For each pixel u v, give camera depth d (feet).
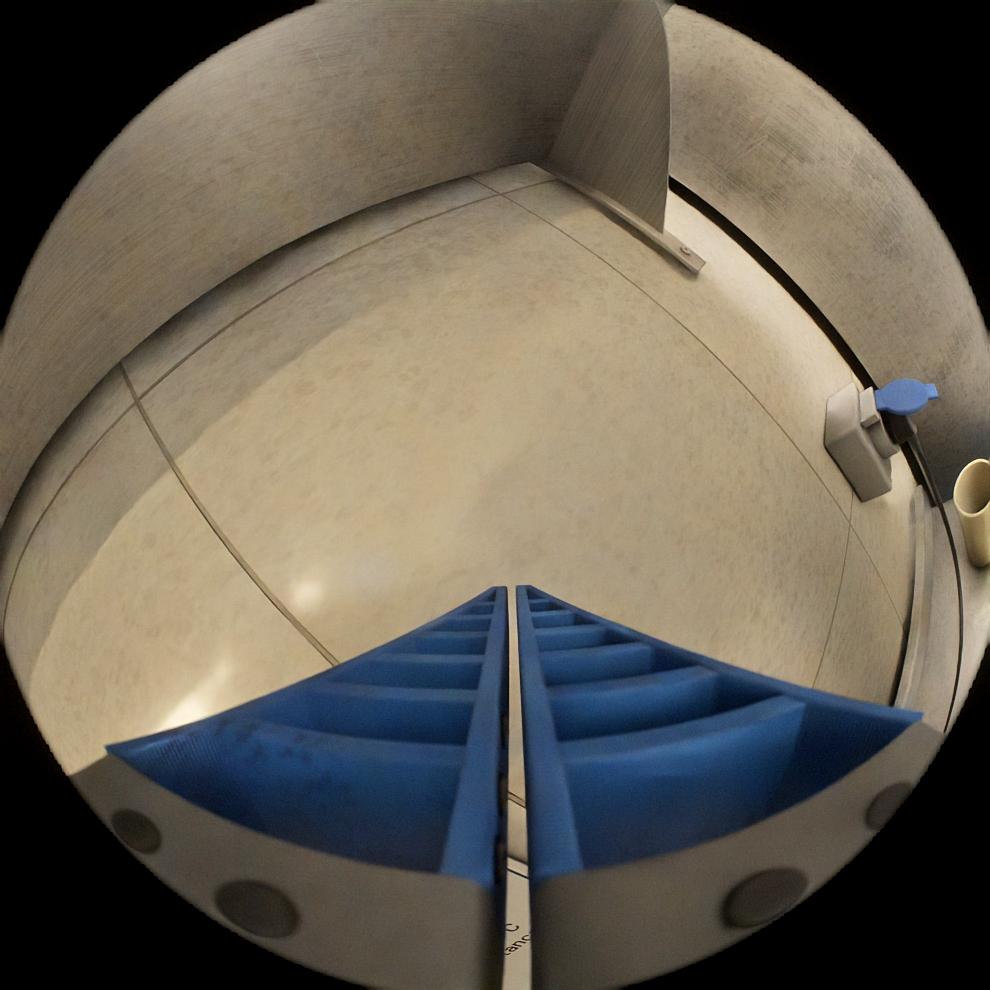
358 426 0.506
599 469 0.577
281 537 0.430
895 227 0.546
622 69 0.509
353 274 0.599
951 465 0.836
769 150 0.742
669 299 0.810
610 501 0.563
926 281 0.562
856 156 0.460
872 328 0.912
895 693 0.626
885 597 0.720
